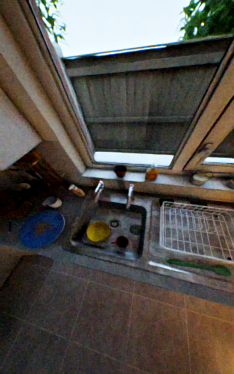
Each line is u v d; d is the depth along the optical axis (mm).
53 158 713
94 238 802
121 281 1172
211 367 822
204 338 905
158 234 678
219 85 341
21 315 1074
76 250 653
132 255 712
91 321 1013
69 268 1283
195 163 652
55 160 729
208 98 382
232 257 577
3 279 1228
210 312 989
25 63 371
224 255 585
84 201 869
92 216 947
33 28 317
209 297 491
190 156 600
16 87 383
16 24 309
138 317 1005
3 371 884
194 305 1023
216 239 635
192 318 976
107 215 942
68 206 856
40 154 700
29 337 983
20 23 306
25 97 408
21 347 952
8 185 901
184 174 741
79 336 964
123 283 1161
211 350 867
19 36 328
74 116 533
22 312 1086
